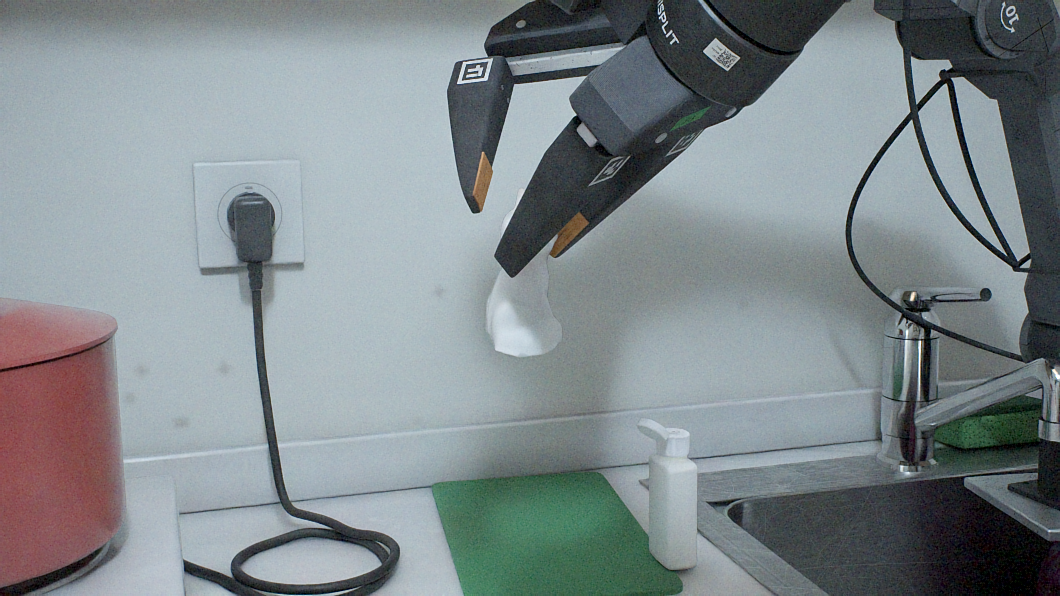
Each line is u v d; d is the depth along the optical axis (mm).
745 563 930
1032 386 975
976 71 948
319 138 1057
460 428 1116
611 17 545
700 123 553
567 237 628
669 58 514
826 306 1213
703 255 1170
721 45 501
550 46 725
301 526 1027
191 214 1039
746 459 1181
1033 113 942
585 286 1143
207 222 1034
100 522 729
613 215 1139
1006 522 1145
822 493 1088
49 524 694
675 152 596
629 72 516
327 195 1067
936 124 1215
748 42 499
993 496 1049
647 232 1151
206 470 1059
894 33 1187
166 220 1034
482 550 959
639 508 1056
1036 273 1008
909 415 1125
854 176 1200
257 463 1070
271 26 1033
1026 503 1029
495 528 1004
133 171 1021
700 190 1159
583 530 997
